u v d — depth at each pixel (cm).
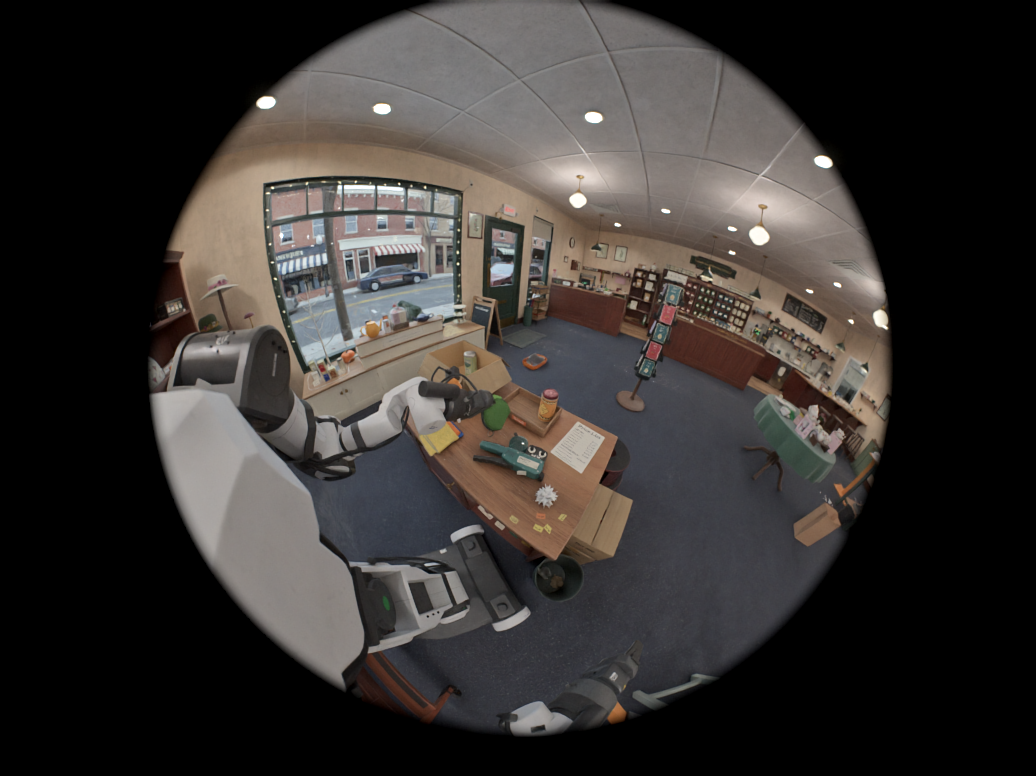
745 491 89.0
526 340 350.6
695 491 106.1
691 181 108.9
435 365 82.4
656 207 216.6
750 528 58.2
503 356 291.5
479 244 264.2
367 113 44.9
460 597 29.1
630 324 546.5
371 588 13.4
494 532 92.4
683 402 216.6
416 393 36.4
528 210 308.7
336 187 159.9
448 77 35.7
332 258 221.5
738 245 192.5
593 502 71.9
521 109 74.4
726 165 57.0
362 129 59.8
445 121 82.7
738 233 154.9
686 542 72.4
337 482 93.5
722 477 110.4
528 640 36.3
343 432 29.5
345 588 7.0
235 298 50.8
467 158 155.9
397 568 22.1
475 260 272.3
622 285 548.3
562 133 102.3
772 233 92.6
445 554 66.5
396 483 109.1
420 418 33.8
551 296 487.7
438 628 32.2
